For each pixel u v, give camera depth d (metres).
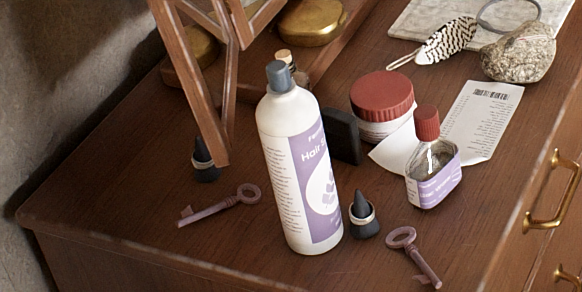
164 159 1.064
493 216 0.953
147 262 1.001
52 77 1.079
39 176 1.082
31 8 1.038
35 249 1.092
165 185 1.032
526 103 1.077
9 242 1.055
